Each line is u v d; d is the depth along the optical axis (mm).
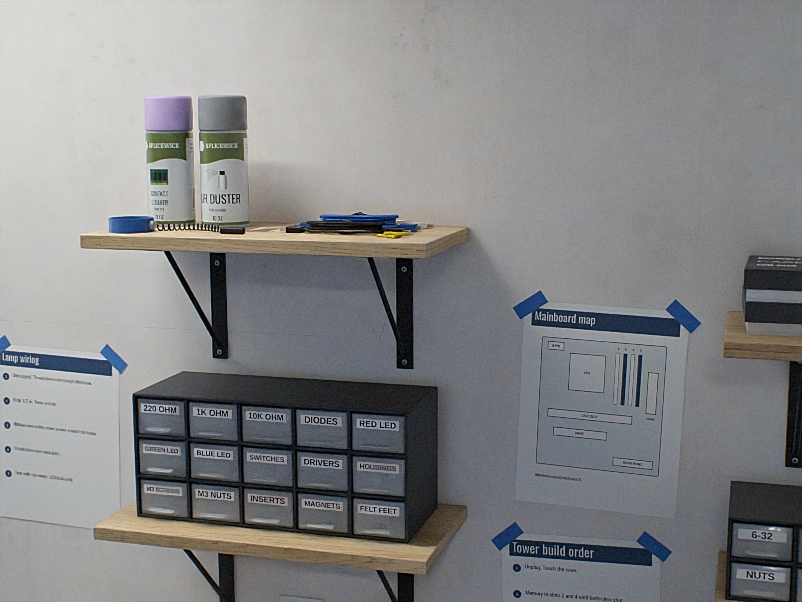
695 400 1555
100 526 1586
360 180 1640
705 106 1497
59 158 1767
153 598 1834
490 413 1637
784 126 1475
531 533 1646
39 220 1792
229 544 1532
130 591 1844
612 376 1581
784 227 1492
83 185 1762
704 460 1564
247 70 1663
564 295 1584
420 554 1480
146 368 1778
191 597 1815
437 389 1630
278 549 1513
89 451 1827
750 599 1404
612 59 1521
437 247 1449
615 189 1544
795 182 1481
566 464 1617
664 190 1527
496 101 1571
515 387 1622
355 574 1731
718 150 1501
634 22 1507
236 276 1714
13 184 1796
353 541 1526
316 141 1650
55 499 1857
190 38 1680
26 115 1772
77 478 1840
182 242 1487
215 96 1563
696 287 1534
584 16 1523
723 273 1522
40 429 1846
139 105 1717
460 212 1607
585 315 1579
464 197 1602
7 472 1875
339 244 1429
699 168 1511
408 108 1606
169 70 1696
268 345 1716
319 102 1640
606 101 1531
